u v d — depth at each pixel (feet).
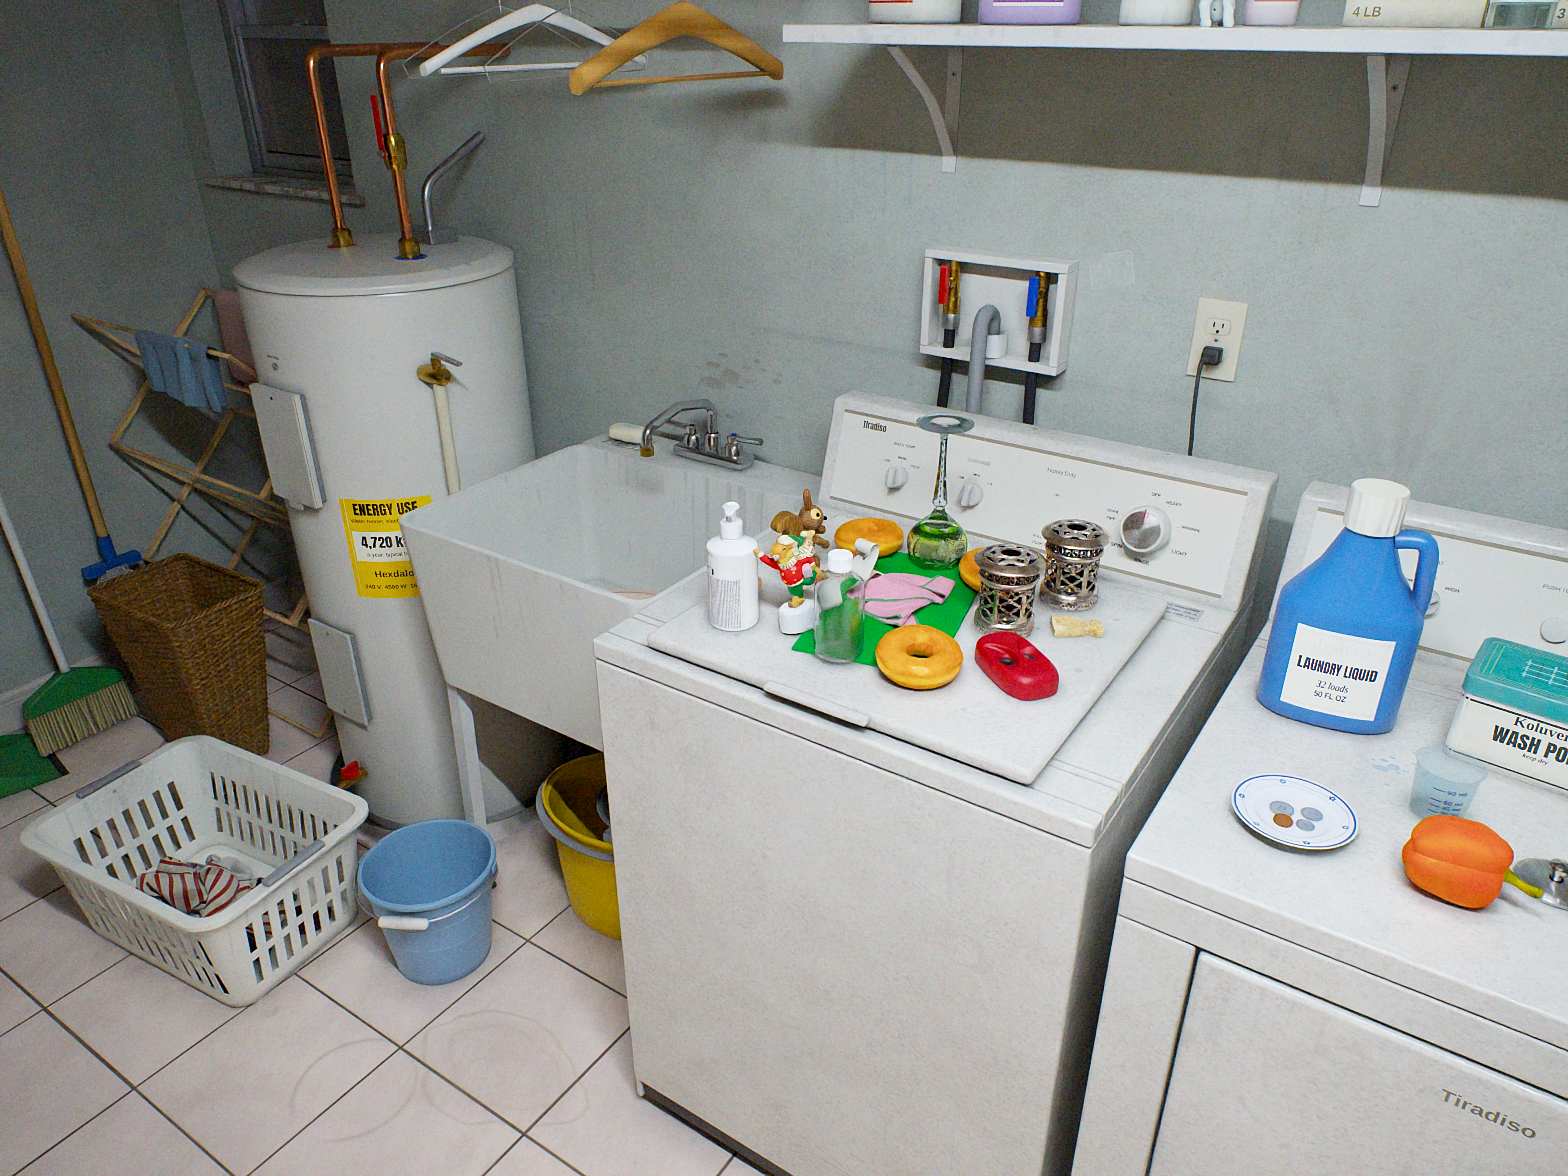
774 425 7.061
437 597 6.442
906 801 4.127
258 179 9.220
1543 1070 3.075
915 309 6.192
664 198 6.860
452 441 6.793
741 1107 5.573
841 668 4.436
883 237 6.132
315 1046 6.553
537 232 7.563
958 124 5.649
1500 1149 3.226
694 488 7.044
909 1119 4.850
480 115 7.444
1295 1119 3.594
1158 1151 3.989
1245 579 4.988
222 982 6.802
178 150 9.364
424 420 6.787
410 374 6.637
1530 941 3.243
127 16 8.790
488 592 6.123
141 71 8.975
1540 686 3.831
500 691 6.513
